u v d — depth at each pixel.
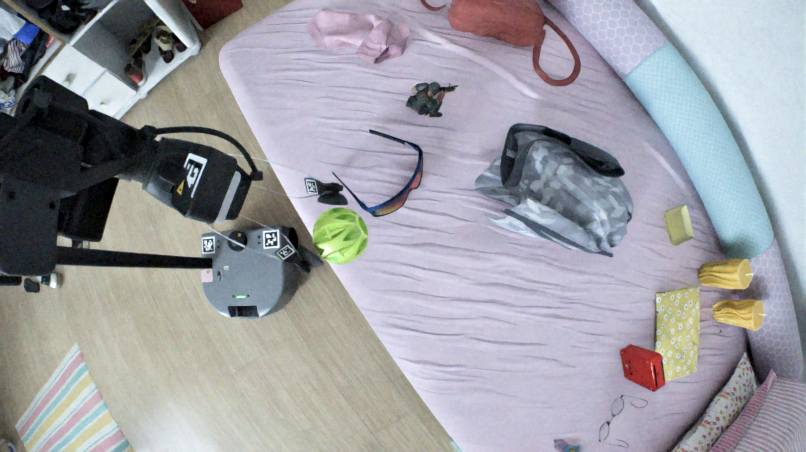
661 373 0.420
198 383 1.043
